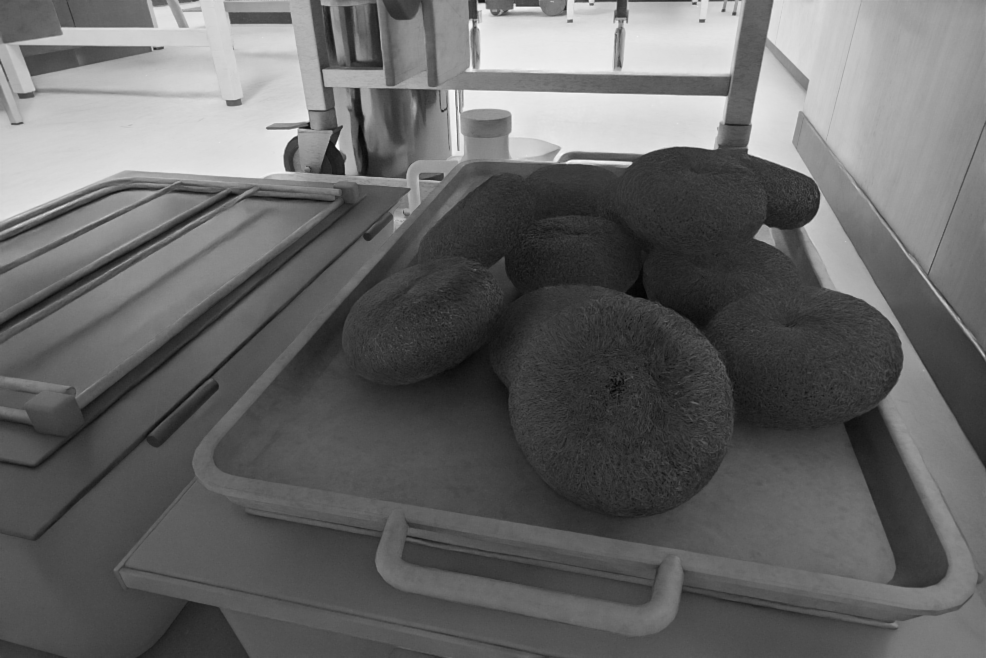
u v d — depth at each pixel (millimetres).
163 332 456
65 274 562
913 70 845
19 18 376
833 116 1199
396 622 267
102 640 406
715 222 388
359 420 339
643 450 258
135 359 429
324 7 1127
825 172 1185
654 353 274
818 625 261
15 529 315
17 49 2157
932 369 686
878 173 931
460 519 256
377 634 269
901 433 294
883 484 286
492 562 291
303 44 1082
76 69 2782
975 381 599
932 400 655
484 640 259
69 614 385
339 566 291
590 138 1578
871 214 921
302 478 303
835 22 1259
